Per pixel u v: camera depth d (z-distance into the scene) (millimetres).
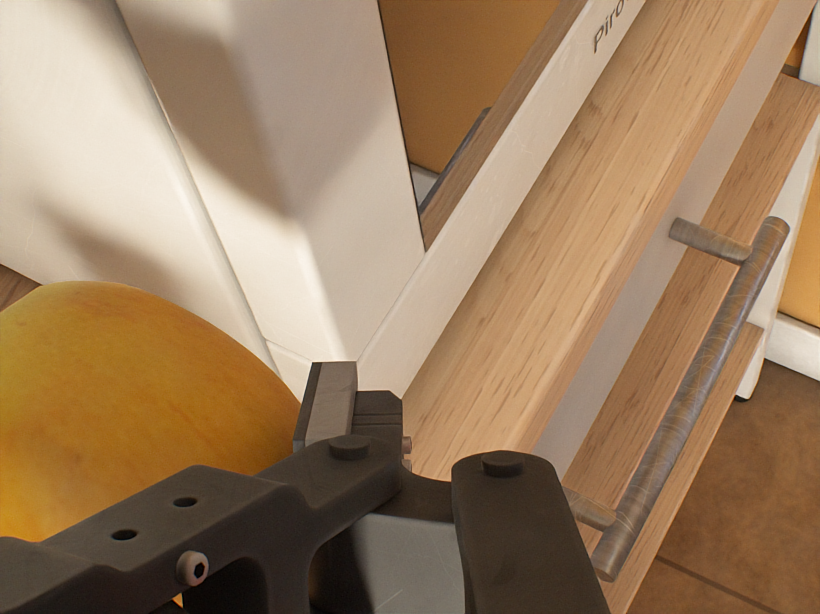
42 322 197
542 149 422
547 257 433
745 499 1272
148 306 205
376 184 313
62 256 391
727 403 1148
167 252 338
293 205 278
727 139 569
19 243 404
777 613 1212
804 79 882
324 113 273
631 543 467
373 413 185
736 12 477
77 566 110
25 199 364
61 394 186
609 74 468
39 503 176
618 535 465
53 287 207
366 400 190
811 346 1276
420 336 387
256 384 202
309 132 270
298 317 327
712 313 802
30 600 104
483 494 143
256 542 131
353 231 312
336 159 287
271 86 248
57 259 396
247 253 309
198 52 239
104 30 252
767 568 1235
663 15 479
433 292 382
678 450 482
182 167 293
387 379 376
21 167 344
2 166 351
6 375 187
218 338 207
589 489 754
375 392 194
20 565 111
